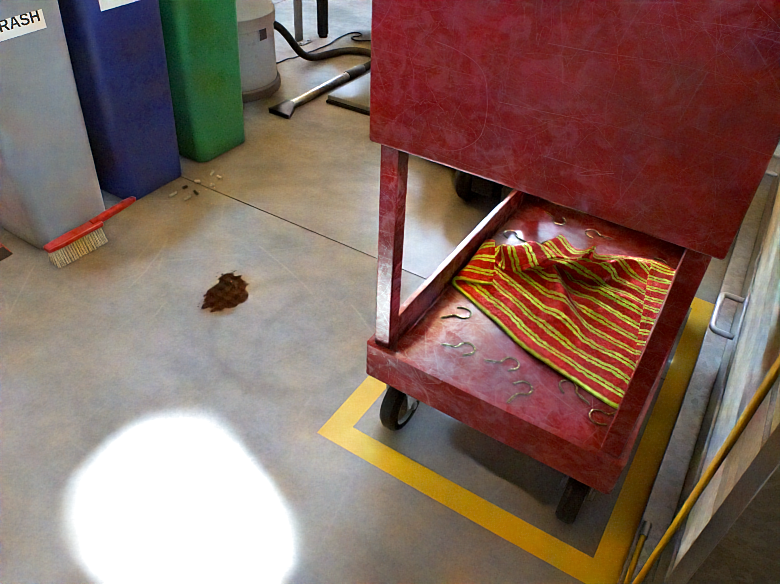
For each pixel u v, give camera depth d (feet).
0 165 4.813
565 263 4.264
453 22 2.215
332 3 11.299
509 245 4.687
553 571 3.357
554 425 3.420
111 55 5.099
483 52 2.216
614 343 3.915
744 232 5.917
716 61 1.825
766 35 1.718
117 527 3.441
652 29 1.875
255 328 4.716
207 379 4.309
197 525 3.478
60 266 5.156
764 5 1.681
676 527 2.523
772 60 1.743
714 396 4.111
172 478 3.700
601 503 3.689
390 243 3.053
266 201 6.074
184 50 5.767
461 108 2.390
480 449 3.958
